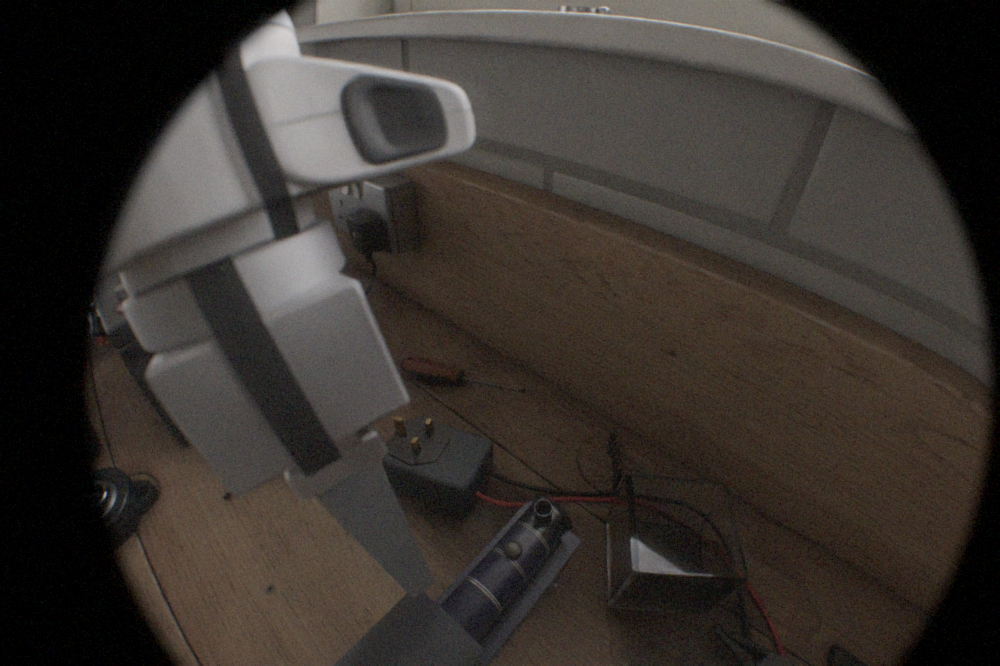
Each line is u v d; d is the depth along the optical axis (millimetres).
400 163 112
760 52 200
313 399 114
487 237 423
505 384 477
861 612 305
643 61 282
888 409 254
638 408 411
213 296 91
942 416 230
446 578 311
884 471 276
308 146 92
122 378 431
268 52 81
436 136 115
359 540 157
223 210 82
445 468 331
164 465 354
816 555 344
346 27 387
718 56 216
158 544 297
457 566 319
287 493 351
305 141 91
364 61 462
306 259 109
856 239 255
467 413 439
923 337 255
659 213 342
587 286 372
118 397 408
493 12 286
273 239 103
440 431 356
